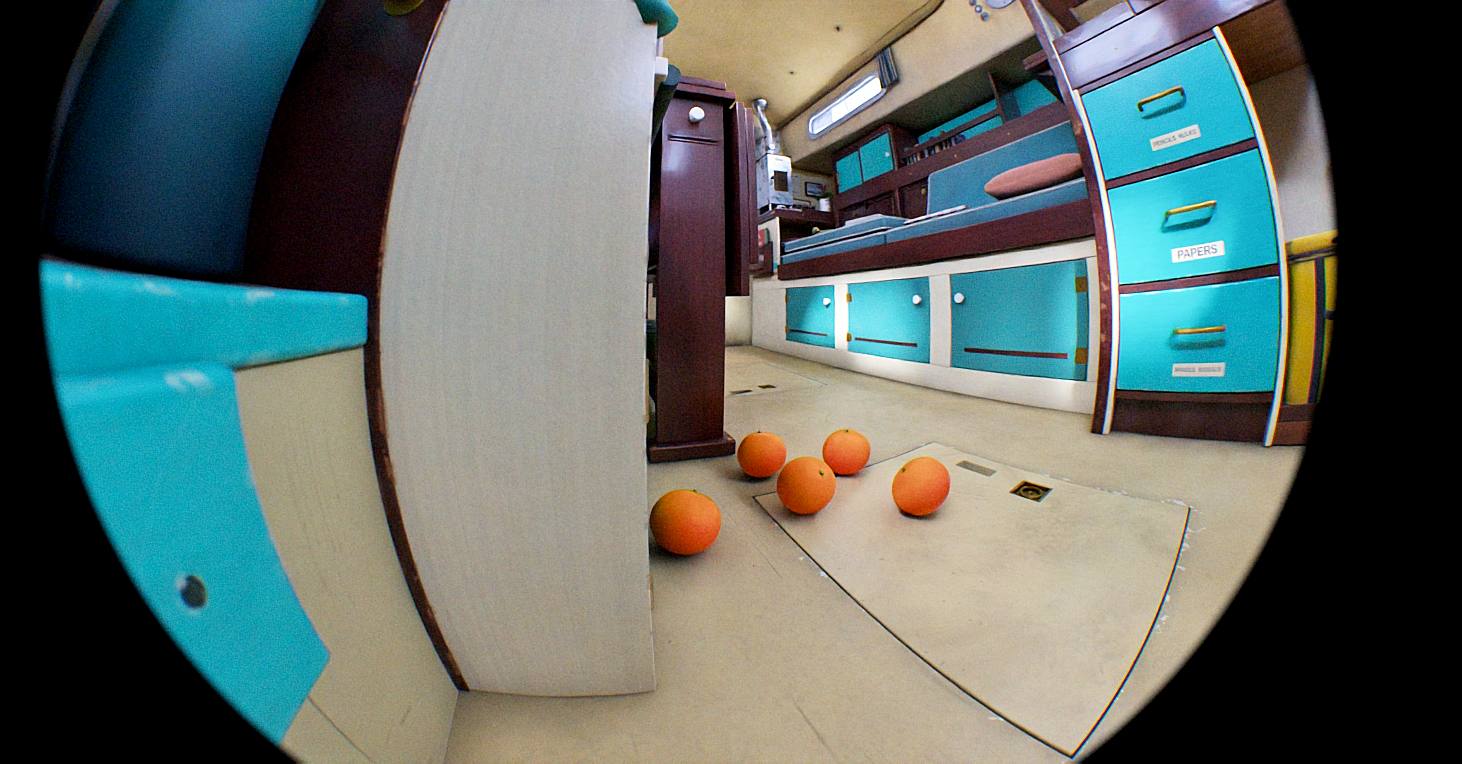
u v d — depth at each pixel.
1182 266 0.230
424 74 0.154
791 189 2.166
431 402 0.136
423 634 0.096
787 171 2.177
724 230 0.669
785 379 1.218
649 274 0.940
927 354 0.947
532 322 0.155
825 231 1.601
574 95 0.175
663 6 0.190
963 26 1.043
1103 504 0.184
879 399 0.874
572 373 0.157
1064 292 0.544
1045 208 0.588
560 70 0.174
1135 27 0.247
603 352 0.162
